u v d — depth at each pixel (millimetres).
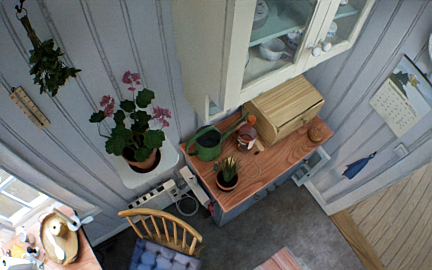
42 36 388
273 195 1989
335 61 1116
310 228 1876
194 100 857
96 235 1575
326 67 1196
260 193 1520
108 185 1137
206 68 596
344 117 1273
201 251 1765
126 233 1779
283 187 2023
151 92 684
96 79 610
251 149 1227
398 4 621
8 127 484
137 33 576
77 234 1051
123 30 539
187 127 1167
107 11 461
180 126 1122
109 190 1176
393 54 789
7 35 310
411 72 742
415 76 732
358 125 1206
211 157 1153
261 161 1202
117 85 689
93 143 818
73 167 839
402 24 662
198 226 1850
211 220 1877
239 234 1839
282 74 684
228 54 472
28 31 306
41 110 544
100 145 855
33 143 602
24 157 608
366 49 905
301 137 1272
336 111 1308
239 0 356
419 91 747
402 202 1988
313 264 1741
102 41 524
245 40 459
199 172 1161
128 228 1799
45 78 421
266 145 1241
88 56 531
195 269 1264
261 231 1856
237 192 1129
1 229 860
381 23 752
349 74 1081
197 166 1173
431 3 479
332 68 1162
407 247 1774
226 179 1036
